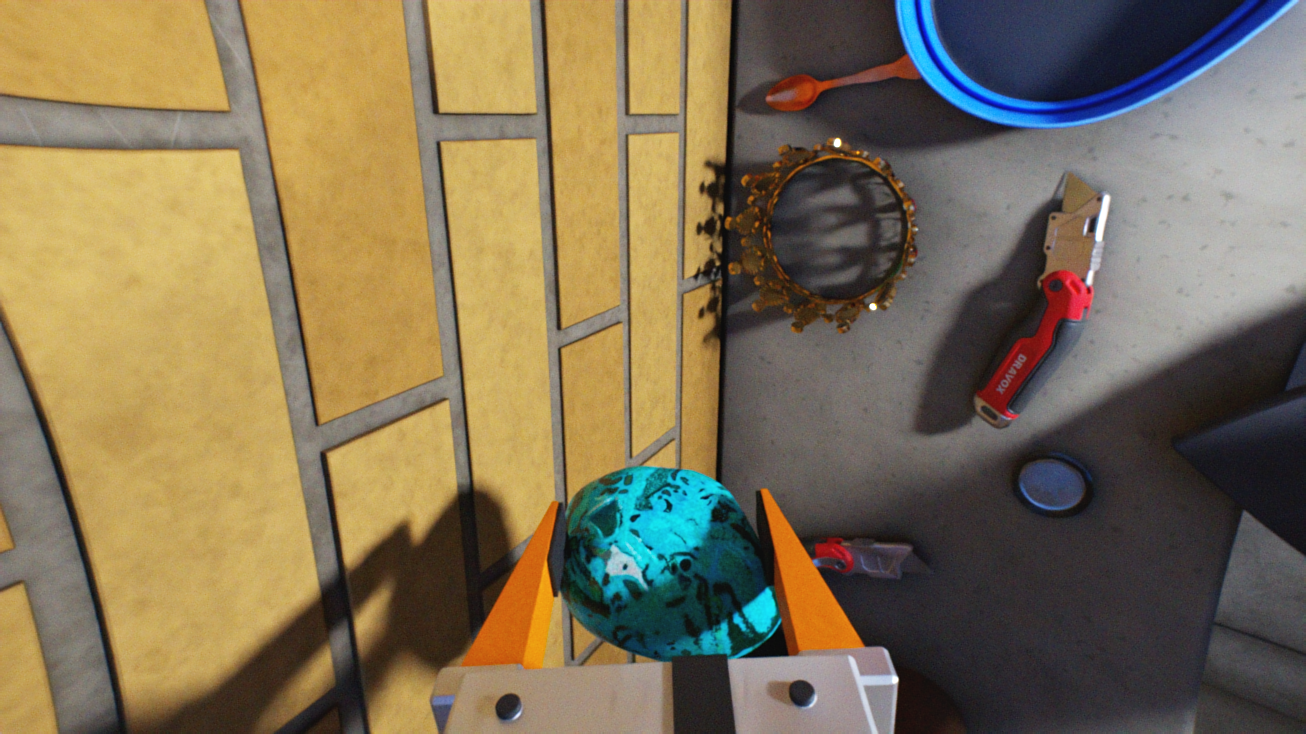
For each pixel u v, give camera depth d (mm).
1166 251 412
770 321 555
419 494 319
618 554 257
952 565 532
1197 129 393
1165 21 386
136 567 224
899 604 565
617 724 160
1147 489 451
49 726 218
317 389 268
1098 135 413
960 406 496
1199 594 455
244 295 237
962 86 432
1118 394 444
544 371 385
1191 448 399
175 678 241
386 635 316
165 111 213
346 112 259
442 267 313
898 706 532
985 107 425
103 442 211
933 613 551
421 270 301
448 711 192
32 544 206
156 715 239
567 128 367
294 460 263
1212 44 376
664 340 501
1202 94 389
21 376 197
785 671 169
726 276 567
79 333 202
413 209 292
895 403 520
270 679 271
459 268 318
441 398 326
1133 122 404
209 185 222
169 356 221
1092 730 513
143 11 203
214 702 254
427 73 290
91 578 217
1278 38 374
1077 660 504
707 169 514
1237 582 1037
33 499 204
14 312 191
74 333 201
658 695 166
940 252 475
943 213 467
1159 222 410
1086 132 416
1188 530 447
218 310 231
